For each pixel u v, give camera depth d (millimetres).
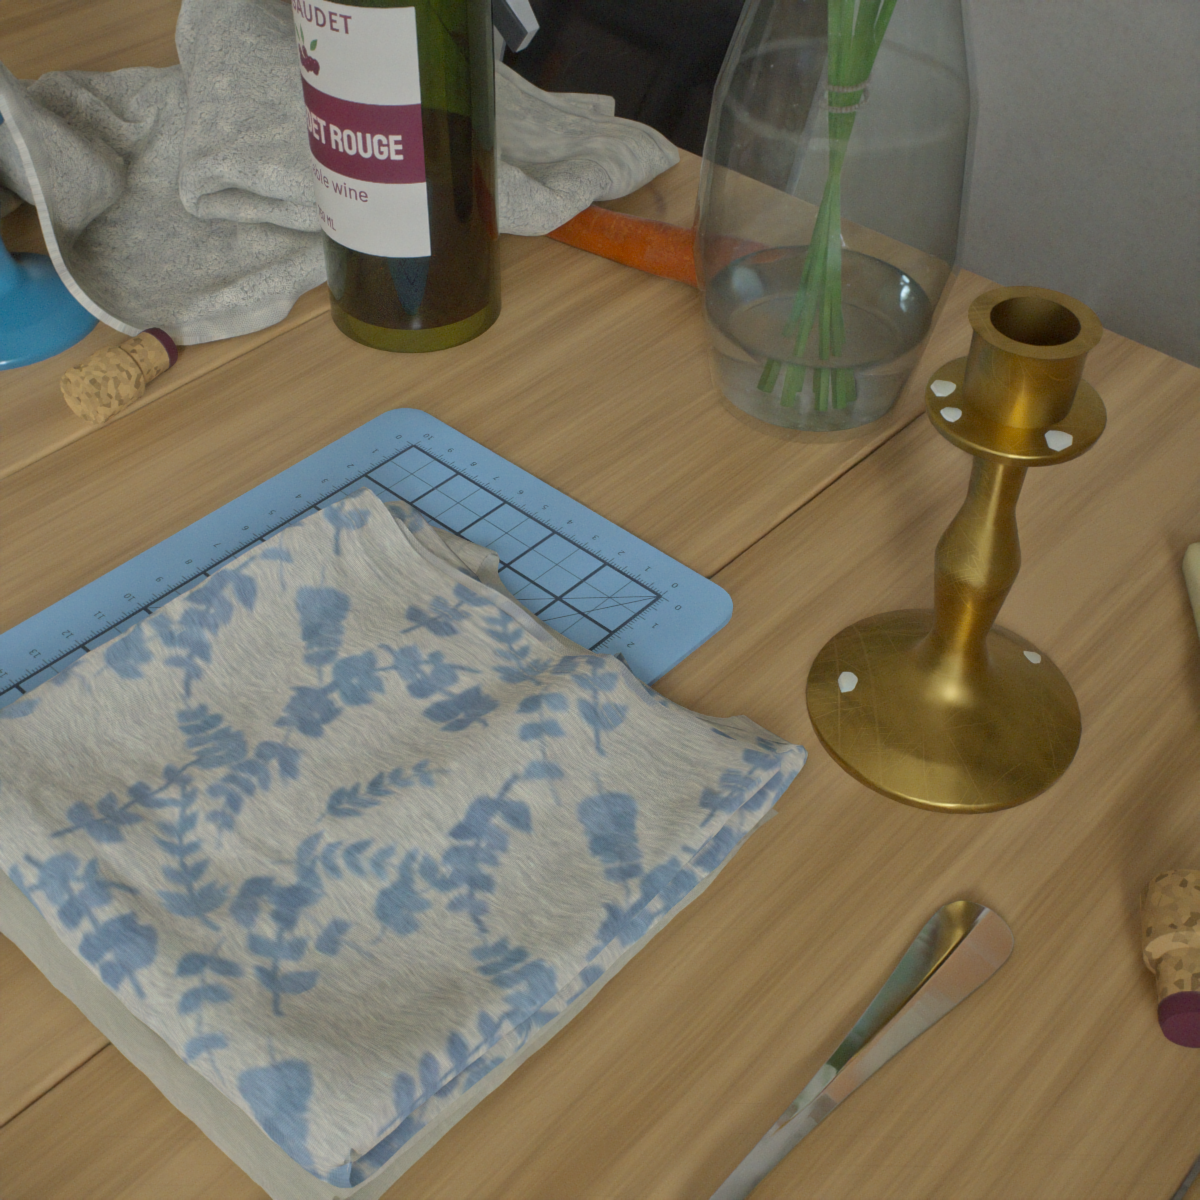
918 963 438
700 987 435
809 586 557
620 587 551
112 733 466
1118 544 576
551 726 470
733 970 439
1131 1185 394
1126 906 457
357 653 495
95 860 422
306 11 568
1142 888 462
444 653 499
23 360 647
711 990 435
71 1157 396
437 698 486
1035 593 556
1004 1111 409
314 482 592
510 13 712
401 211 608
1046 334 425
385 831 441
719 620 540
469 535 571
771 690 519
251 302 667
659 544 573
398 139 587
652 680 519
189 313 664
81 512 582
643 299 694
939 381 432
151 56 870
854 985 436
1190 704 517
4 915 434
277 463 605
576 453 612
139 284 689
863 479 602
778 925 451
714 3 1172
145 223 729
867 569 564
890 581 560
